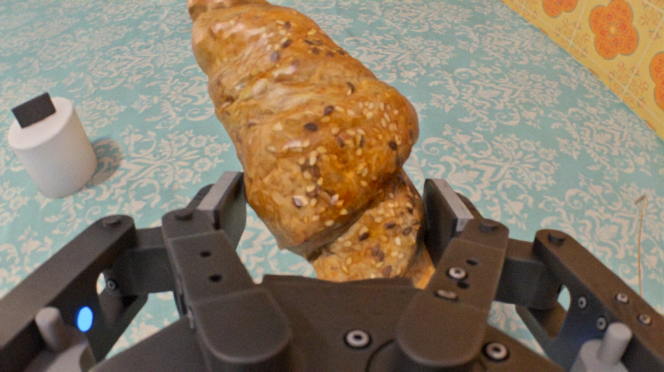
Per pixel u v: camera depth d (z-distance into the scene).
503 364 0.059
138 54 0.425
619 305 0.070
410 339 0.053
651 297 0.243
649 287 0.248
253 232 0.274
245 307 0.058
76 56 0.430
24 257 0.248
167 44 0.438
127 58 0.420
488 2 0.553
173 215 0.103
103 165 0.310
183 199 0.290
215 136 0.335
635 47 0.368
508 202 0.298
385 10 0.505
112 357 0.056
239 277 0.070
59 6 0.547
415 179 0.310
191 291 0.065
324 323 0.068
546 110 0.379
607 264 0.262
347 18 0.484
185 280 0.067
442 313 0.058
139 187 0.296
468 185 0.308
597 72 0.434
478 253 0.081
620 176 0.323
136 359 0.056
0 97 0.379
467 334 0.054
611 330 0.063
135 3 0.526
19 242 0.256
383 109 0.119
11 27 0.508
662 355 0.055
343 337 0.065
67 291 0.070
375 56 0.425
